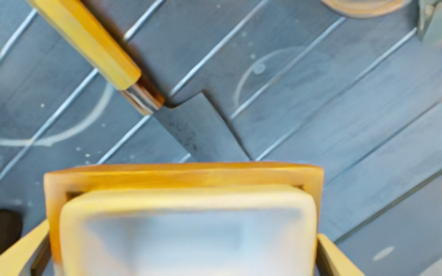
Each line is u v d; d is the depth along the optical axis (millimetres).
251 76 378
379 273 498
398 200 520
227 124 406
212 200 146
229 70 370
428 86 423
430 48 395
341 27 364
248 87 385
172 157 421
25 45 324
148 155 413
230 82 378
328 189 487
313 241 157
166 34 339
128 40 336
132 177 153
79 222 144
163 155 417
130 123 386
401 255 491
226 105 393
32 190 415
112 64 324
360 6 206
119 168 164
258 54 366
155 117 372
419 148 472
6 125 365
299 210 152
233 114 401
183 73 364
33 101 355
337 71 392
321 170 161
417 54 396
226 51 358
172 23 334
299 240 157
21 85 344
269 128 420
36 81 344
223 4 332
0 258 143
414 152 474
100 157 404
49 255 160
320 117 423
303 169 160
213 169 156
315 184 162
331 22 359
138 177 153
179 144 412
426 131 457
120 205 143
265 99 397
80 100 362
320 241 179
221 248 181
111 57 320
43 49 329
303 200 151
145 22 330
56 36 324
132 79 336
